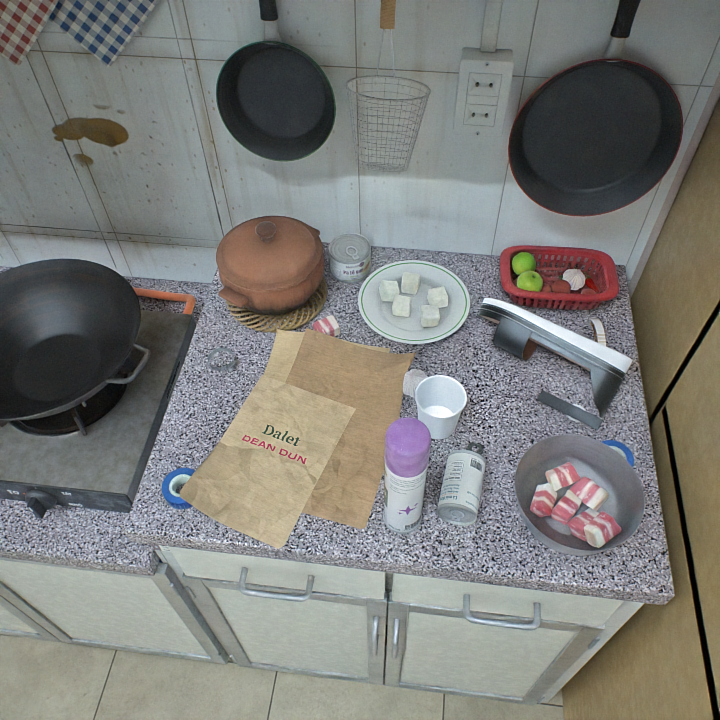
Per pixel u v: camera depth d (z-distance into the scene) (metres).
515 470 1.009
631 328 1.172
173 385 1.209
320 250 1.137
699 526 0.926
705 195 1.010
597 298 1.148
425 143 1.116
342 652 1.390
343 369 1.125
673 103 0.964
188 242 1.368
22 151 1.236
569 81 0.992
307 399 1.088
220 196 1.261
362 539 0.948
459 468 0.953
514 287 1.165
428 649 1.292
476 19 0.948
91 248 1.418
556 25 0.941
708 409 0.932
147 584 1.192
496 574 0.916
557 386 1.100
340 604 1.144
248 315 1.199
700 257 1.007
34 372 1.146
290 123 1.091
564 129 1.041
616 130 1.032
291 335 1.159
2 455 1.100
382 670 1.441
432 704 1.581
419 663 1.382
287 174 1.202
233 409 1.083
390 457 0.801
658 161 1.035
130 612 1.352
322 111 1.071
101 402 1.179
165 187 1.261
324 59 1.023
